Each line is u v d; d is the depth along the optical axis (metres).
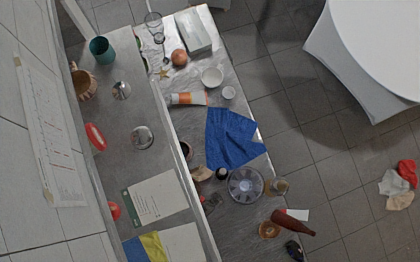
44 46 0.830
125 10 2.862
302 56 2.781
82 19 1.519
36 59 0.740
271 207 1.659
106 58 1.317
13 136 0.515
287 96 2.713
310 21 2.847
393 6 2.044
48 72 0.803
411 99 1.915
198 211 1.263
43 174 0.581
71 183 0.708
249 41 2.804
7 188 0.440
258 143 1.710
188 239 1.236
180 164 1.298
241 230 1.637
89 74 1.247
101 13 2.857
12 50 0.610
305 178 2.583
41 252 0.467
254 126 1.738
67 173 0.706
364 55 1.969
